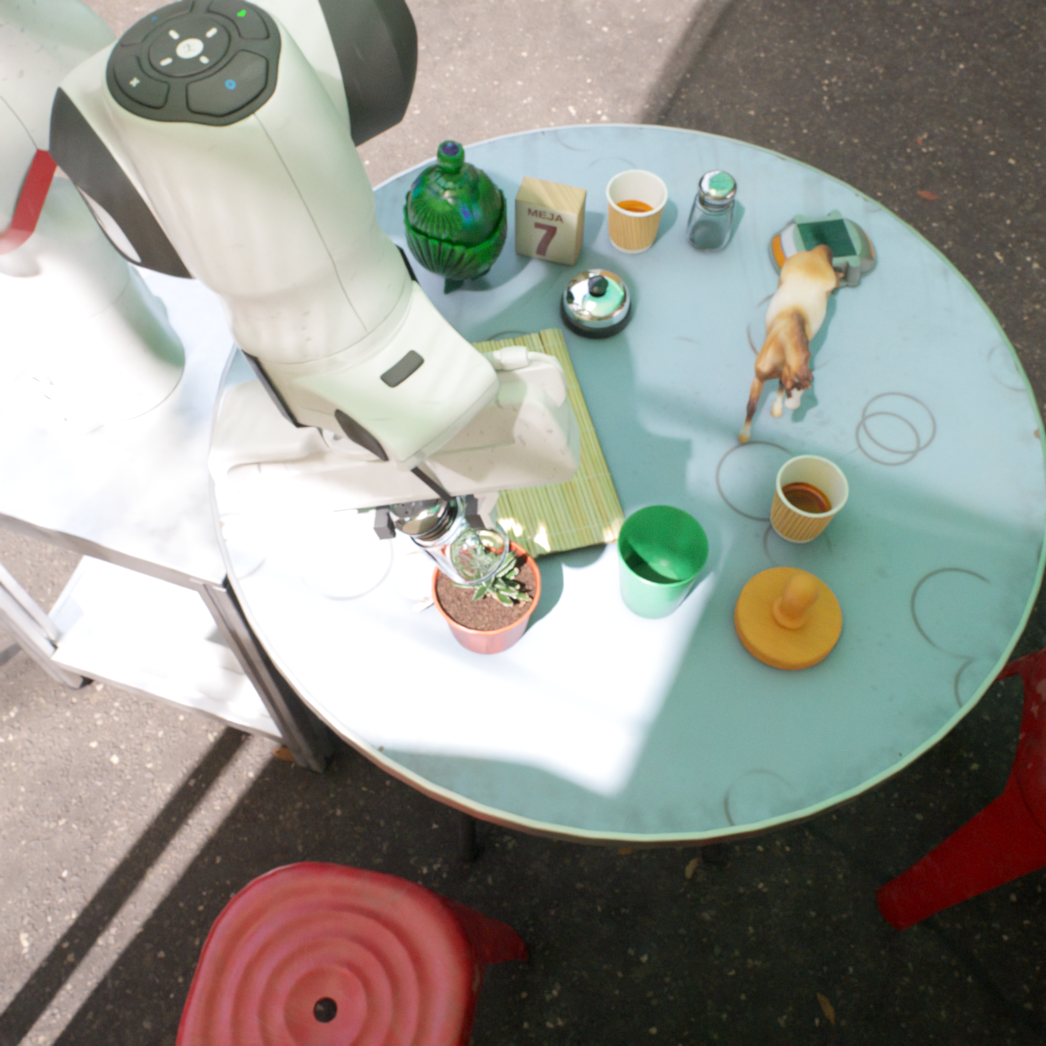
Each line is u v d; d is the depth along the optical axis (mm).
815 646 952
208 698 1567
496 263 1174
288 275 467
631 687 951
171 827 1620
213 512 1026
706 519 1030
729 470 1056
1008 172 2270
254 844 1610
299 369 511
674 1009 1514
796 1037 1499
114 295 1060
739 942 1556
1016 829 1284
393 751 922
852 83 2390
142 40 434
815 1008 1517
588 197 1220
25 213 919
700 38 2452
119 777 1654
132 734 1685
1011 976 1540
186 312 1237
